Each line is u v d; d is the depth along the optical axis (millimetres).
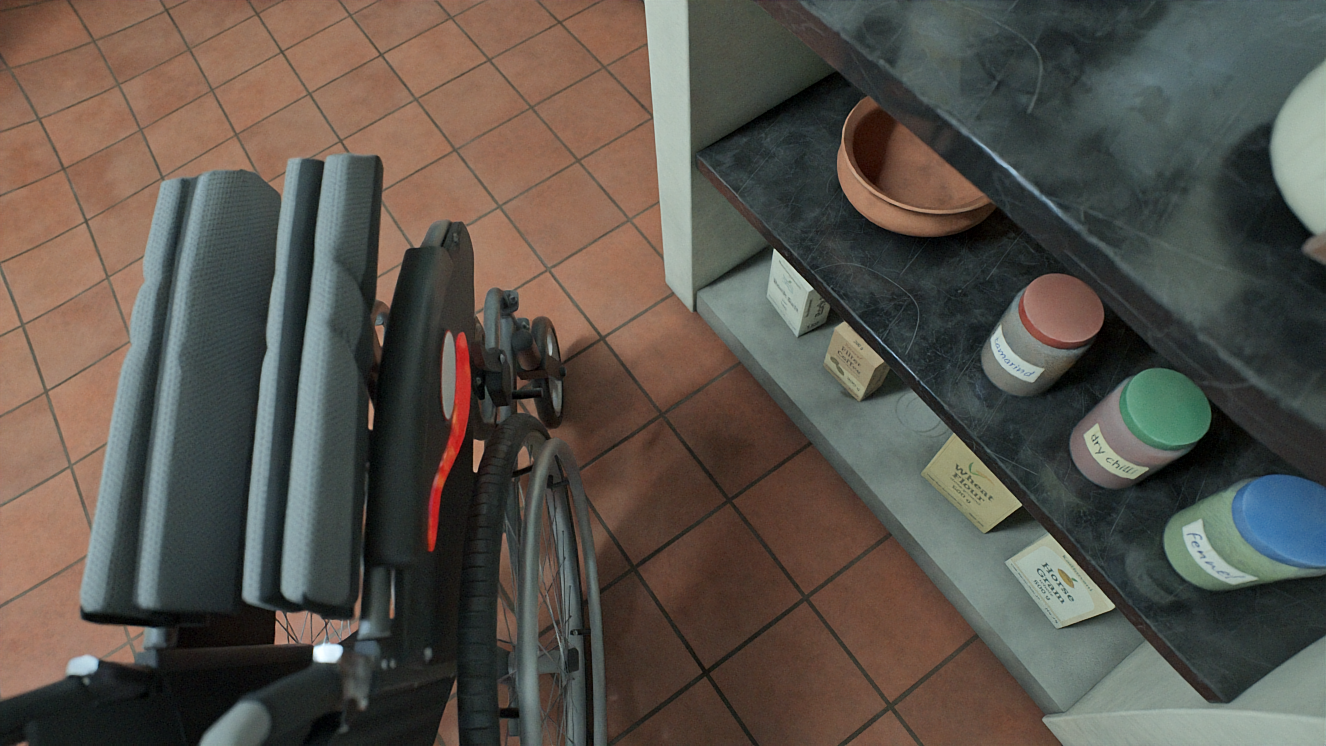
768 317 1357
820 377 1300
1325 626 751
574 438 1363
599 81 1730
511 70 1768
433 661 618
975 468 1066
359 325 575
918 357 907
